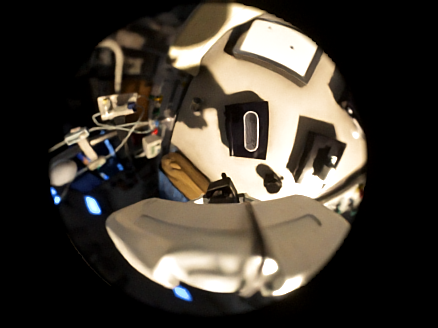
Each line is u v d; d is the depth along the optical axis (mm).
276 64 64
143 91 1196
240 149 173
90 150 106
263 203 66
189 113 234
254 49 65
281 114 119
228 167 249
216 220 55
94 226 722
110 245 771
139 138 2199
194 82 176
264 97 122
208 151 263
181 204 82
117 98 108
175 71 735
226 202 98
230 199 95
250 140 165
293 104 96
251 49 67
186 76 867
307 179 108
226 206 73
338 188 71
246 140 169
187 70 131
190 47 80
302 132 106
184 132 281
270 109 127
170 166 296
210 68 139
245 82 125
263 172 194
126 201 2793
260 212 55
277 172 172
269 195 209
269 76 94
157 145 374
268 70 89
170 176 346
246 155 171
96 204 1332
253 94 130
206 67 141
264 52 61
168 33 480
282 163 157
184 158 322
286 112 111
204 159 288
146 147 341
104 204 1844
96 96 176
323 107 59
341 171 59
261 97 125
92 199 1251
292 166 144
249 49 68
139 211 60
